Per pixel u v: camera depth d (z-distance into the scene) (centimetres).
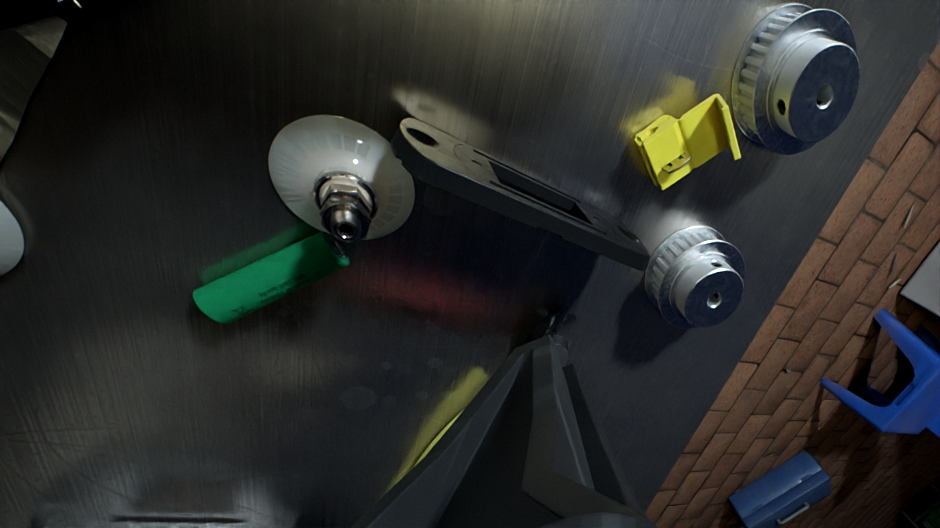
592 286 24.1
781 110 19.7
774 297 31.0
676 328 28.9
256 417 20.9
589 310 25.1
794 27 18.1
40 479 18.7
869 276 142.4
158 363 17.8
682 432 36.9
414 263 19.5
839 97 19.6
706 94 20.2
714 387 34.7
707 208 24.1
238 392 19.9
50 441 18.0
